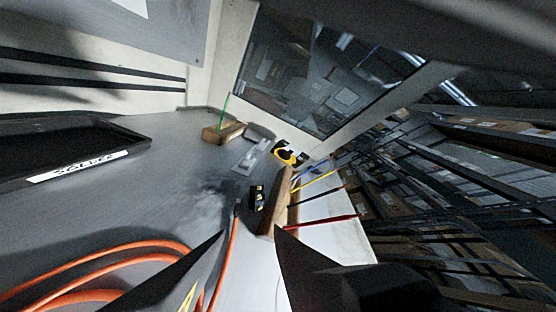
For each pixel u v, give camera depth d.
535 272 0.769
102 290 0.079
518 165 2.721
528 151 0.919
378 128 2.411
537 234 0.955
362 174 1.731
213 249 0.063
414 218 0.943
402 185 2.987
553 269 0.738
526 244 0.841
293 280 0.052
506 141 0.954
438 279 1.090
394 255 0.916
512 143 0.936
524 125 0.863
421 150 1.234
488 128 0.971
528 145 0.854
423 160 4.327
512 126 0.882
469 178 1.129
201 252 0.055
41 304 0.067
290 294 0.053
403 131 5.009
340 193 0.352
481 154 3.335
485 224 1.010
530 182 2.463
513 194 0.685
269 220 0.146
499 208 0.689
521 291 1.932
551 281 0.723
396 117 2.132
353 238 0.233
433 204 0.912
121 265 0.089
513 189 0.694
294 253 0.055
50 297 0.069
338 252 0.193
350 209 0.309
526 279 0.736
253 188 0.174
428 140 4.638
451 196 1.264
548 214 0.651
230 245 0.129
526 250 0.829
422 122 4.647
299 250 0.057
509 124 0.893
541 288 1.714
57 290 0.071
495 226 0.971
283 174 0.232
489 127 0.970
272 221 0.143
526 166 2.645
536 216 0.863
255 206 0.162
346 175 1.929
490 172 2.970
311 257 0.052
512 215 0.933
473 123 1.076
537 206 0.621
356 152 5.856
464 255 1.907
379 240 1.068
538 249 0.803
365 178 1.646
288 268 0.058
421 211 3.058
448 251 1.967
